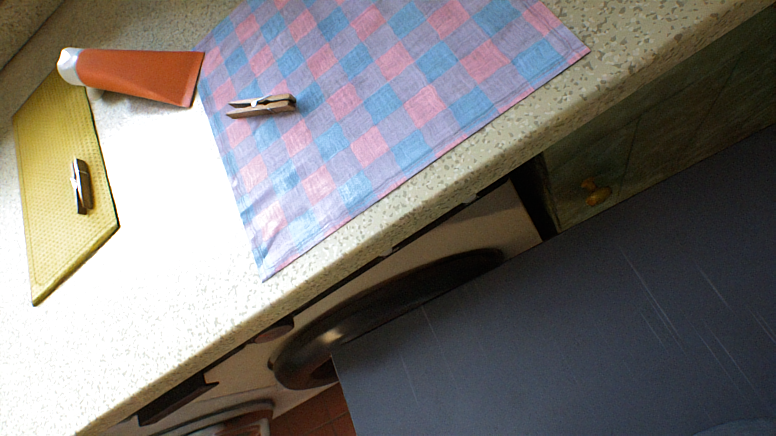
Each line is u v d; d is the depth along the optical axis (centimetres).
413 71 30.5
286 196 33.0
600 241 28.2
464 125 27.7
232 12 42.1
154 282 37.4
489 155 26.5
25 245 48.2
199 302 34.4
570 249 28.9
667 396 24.6
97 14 55.4
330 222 30.5
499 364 29.1
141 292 37.9
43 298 44.4
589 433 25.9
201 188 37.8
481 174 27.0
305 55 35.9
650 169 60.8
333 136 32.4
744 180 25.6
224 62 40.7
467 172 26.9
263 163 35.0
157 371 34.6
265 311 31.5
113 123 47.0
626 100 35.9
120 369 36.6
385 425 31.6
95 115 49.2
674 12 23.7
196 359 33.7
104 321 39.2
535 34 27.0
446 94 28.8
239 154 36.5
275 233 32.5
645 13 24.4
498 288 30.4
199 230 36.5
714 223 25.7
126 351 36.8
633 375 25.6
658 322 25.7
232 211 35.3
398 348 32.6
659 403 24.7
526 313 29.2
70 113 51.5
